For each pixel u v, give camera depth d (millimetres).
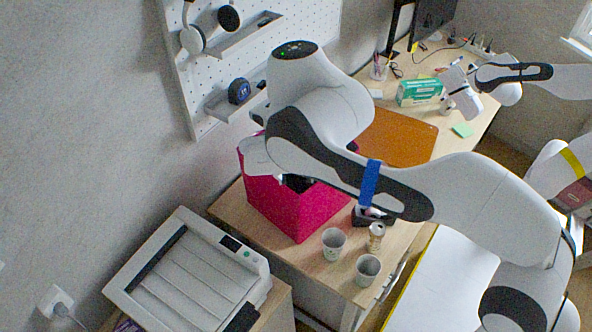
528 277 505
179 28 729
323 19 1205
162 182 1067
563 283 519
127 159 886
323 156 475
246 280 1091
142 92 794
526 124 2461
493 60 1077
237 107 1026
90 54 586
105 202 897
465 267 1313
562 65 877
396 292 2074
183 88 877
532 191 463
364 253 1314
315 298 1704
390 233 1358
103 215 915
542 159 1079
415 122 1577
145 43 699
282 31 1068
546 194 1065
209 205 1372
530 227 449
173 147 1022
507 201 451
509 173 469
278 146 484
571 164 987
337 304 1611
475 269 1314
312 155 479
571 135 2305
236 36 890
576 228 2045
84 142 724
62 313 865
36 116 559
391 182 465
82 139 713
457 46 1948
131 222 1037
